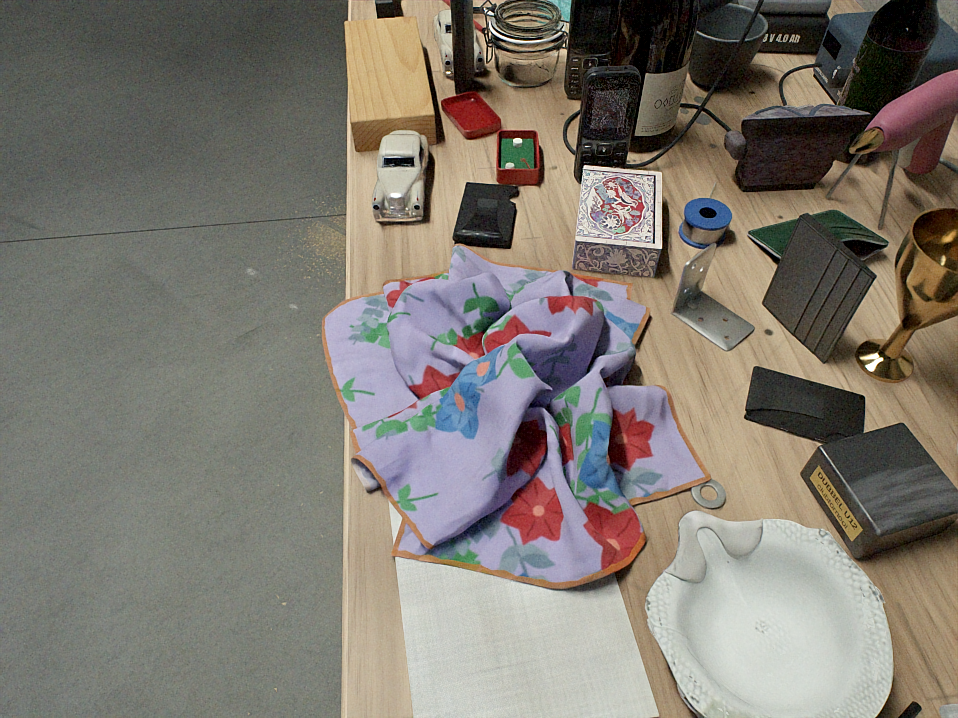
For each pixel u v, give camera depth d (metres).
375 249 0.667
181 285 1.901
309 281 1.907
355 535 0.486
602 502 0.479
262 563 1.412
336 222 2.057
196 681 1.275
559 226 0.685
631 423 0.528
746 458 0.523
